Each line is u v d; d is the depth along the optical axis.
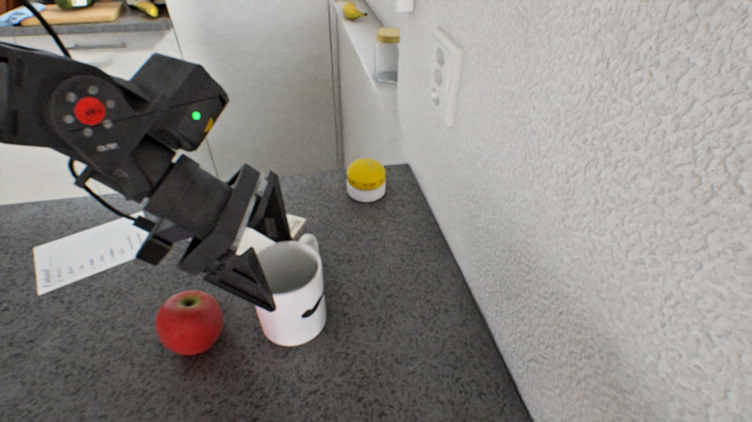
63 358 0.453
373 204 0.674
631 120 0.245
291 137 1.914
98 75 0.269
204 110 0.352
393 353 0.465
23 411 0.408
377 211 0.660
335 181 0.723
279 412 0.412
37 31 1.403
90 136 0.269
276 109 1.808
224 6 1.506
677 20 0.208
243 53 1.627
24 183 1.789
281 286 0.507
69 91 0.249
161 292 0.526
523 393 0.427
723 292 0.202
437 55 0.529
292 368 0.448
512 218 0.405
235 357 0.457
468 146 0.490
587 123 0.283
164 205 0.338
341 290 0.534
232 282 0.388
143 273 0.550
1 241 0.593
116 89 0.283
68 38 1.469
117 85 0.282
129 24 1.446
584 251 0.302
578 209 0.303
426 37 0.592
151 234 0.387
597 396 0.308
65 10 1.480
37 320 0.490
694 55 0.202
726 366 0.205
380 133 1.022
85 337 0.474
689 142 0.210
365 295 0.528
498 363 0.457
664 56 0.218
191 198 0.346
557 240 0.334
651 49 0.225
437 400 0.424
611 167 0.266
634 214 0.251
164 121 0.316
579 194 0.300
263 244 0.596
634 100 0.241
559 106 0.311
